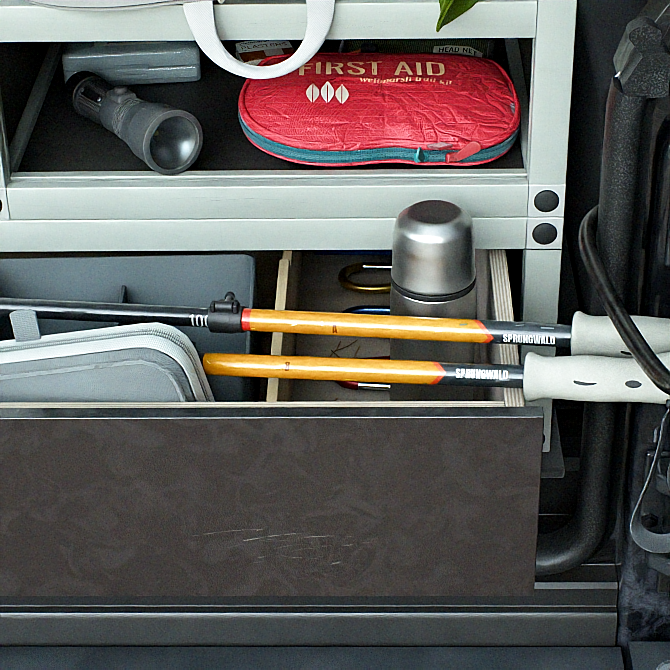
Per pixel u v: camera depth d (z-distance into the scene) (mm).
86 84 1573
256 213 1478
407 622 1556
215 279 1597
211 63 1704
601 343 1322
